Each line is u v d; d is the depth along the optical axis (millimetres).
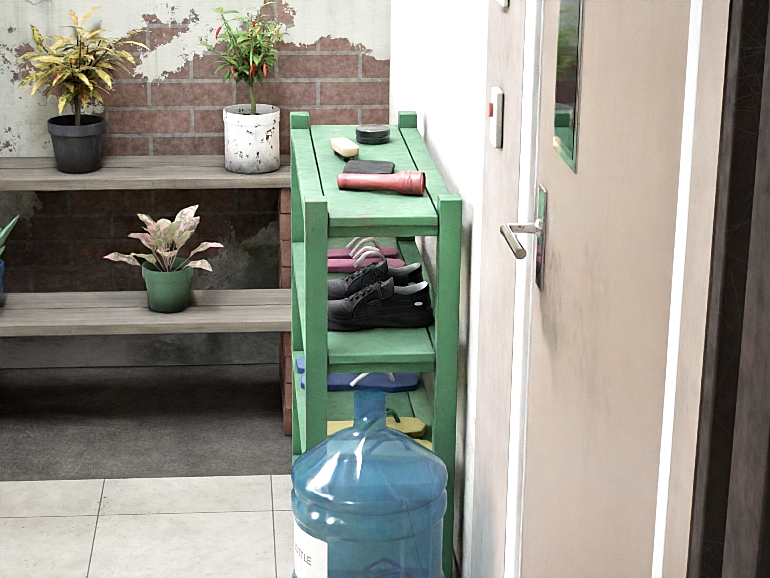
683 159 1521
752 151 1380
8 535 3618
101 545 3578
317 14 4395
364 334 3071
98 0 4333
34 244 4520
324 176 3168
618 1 1838
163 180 4222
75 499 3800
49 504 3772
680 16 1581
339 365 2977
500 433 2632
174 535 3629
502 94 2538
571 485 2146
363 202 2984
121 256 4110
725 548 1412
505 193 2545
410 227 2909
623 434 1847
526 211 2384
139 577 3440
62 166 4254
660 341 1678
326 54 4430
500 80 2576
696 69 1472
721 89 1397
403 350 2990
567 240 2148
